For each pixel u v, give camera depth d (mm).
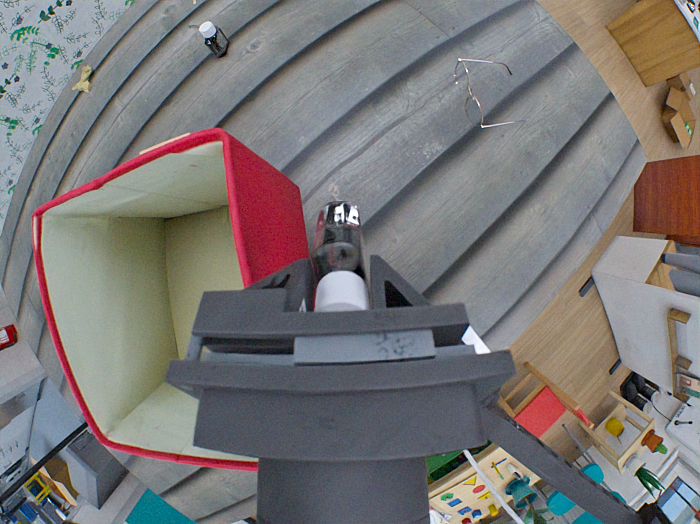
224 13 380
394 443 60
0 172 313
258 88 411
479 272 467
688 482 607
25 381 934
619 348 1399
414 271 463
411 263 461
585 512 1020
